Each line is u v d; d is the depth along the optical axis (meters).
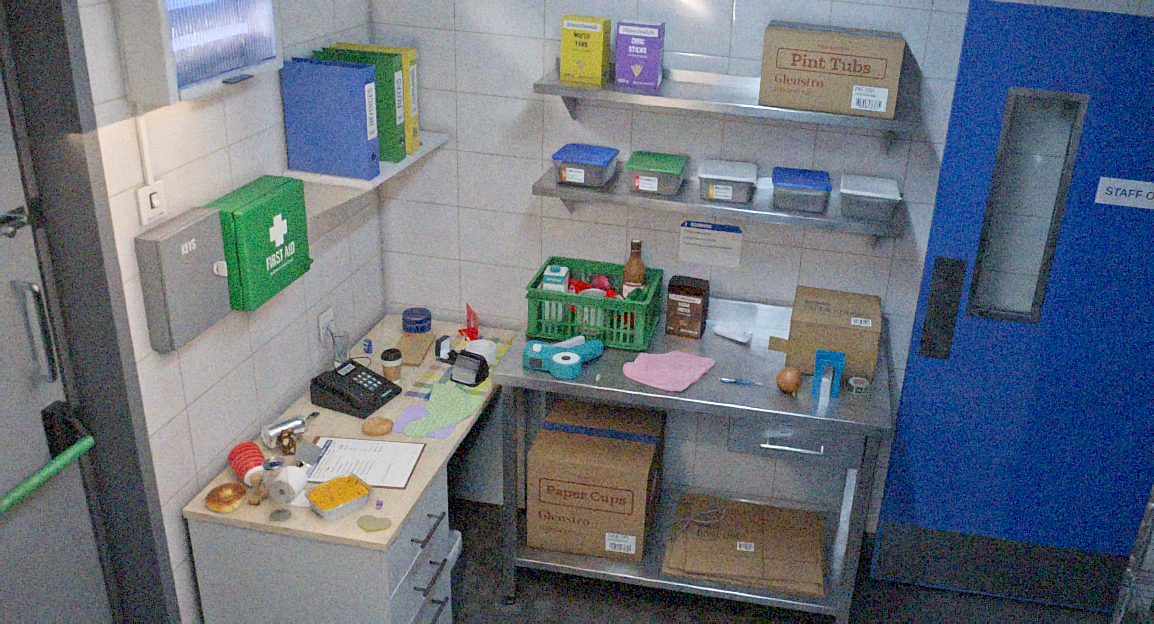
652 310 3.212
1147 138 2.801
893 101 2.781
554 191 3.023
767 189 3.169
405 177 3.353
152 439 2.309
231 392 2.623
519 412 3.601
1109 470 3.217
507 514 3.127
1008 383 3.154
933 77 2.969
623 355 3.060
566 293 3.050
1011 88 2.803
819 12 2.947
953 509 3.360
